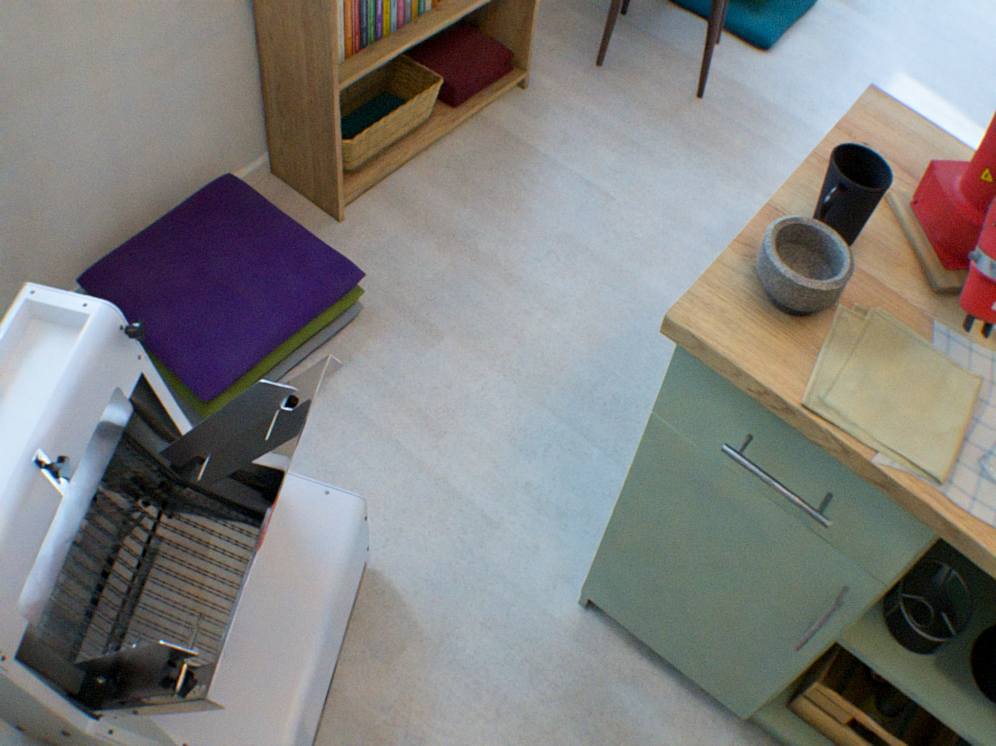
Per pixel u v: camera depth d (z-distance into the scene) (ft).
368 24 6.946
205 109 7.105
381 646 5.767
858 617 4.093
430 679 5.666
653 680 5.757
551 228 8.012
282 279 6.712
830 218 3.821
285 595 4.926
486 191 8.218
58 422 4.050
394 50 7.101
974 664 4.208
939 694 4.138
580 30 9.855
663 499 4.522
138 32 6.082
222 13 6.636
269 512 3.727
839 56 10.136
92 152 6.378
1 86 5.367
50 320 4.511
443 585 6.048
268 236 6.933
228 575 3.709
